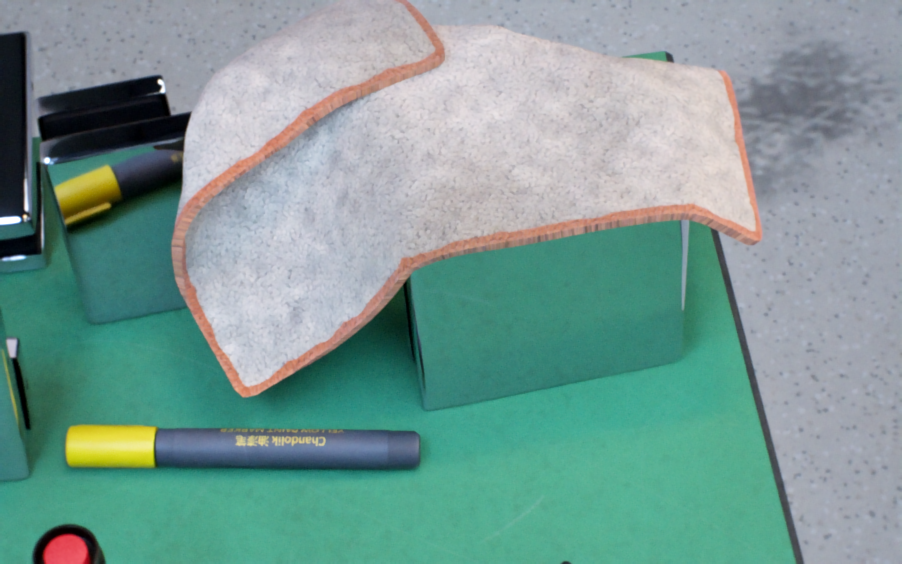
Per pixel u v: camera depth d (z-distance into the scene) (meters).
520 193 0.862
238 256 0.909
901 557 1.739
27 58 1.021
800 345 1.858
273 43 0.910
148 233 0.934
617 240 0.874
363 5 0.925
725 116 0.903
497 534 0.906
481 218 0.855
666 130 0.879
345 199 0.884
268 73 0.894
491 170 0.869
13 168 0.983
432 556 0.901
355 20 0.910
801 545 1.750
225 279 0.908
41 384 0.960
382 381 0.951
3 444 0.909
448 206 0.858
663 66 0.907
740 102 2.012
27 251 0.987
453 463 0.926
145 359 0.964
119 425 0.937
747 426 0.929
